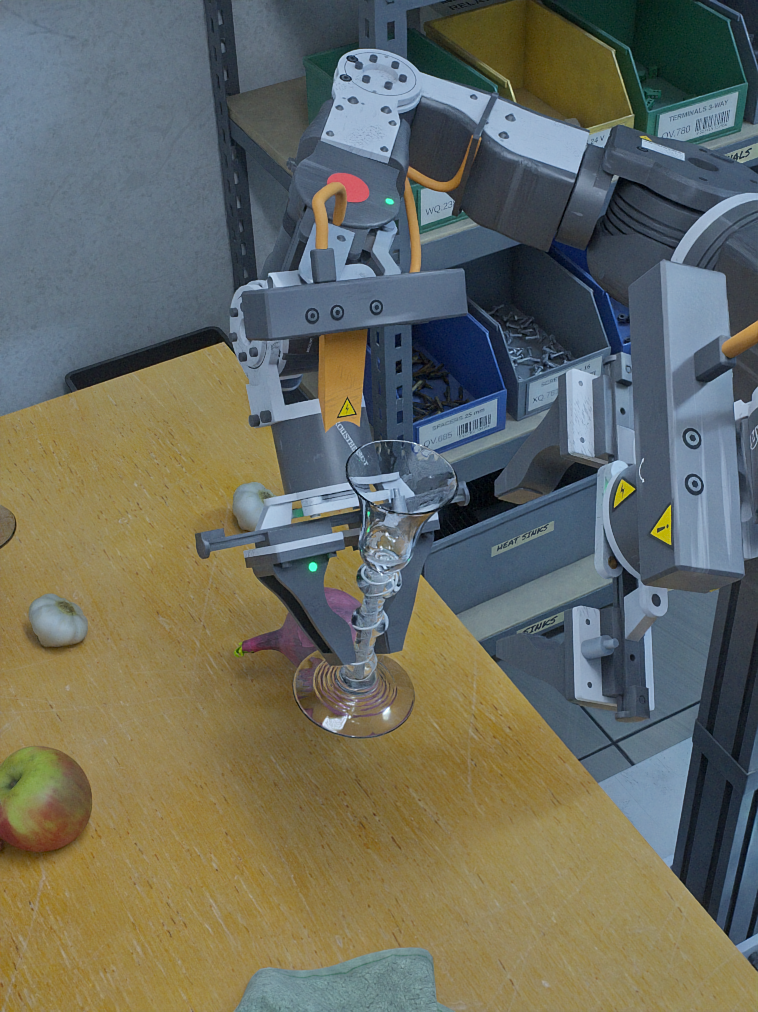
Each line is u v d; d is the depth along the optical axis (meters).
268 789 1.123
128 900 1.054
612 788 1.540
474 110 1.007
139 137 1.993
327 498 0.860
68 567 1.308
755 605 1.043
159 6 1.901
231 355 1.535
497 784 1.121
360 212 0.892
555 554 2.285
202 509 1.360
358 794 1.118
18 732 1.170
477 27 1.893
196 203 2.096
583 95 1.866
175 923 1.040
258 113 1.956
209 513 1.355
